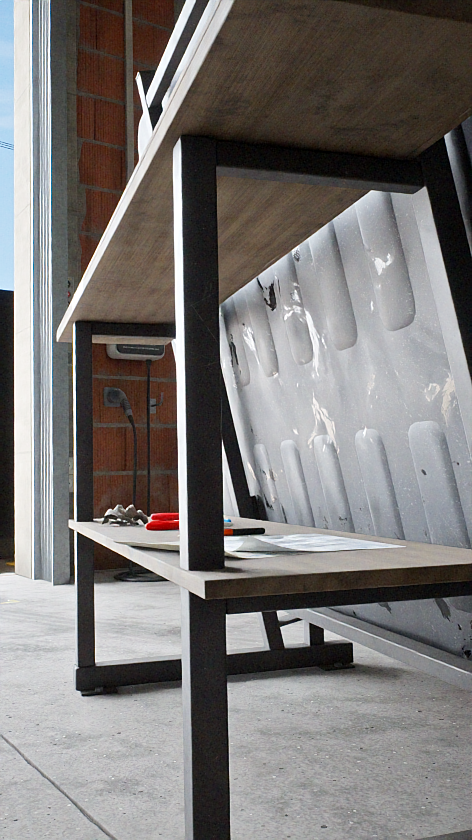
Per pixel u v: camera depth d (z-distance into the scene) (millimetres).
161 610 2853
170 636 2381
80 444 1815
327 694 1716
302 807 1136
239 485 1922
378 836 1040
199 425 826
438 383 1097
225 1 635
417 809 1120
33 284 3929
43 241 3883
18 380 4077
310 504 1626
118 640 2340
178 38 1626
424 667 1193
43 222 3890
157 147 886
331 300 1339
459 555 897
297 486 1663
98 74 4256
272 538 1190
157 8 4485
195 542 815
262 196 1046
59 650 2221
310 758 1331
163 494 4274
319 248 1340
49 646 2278
